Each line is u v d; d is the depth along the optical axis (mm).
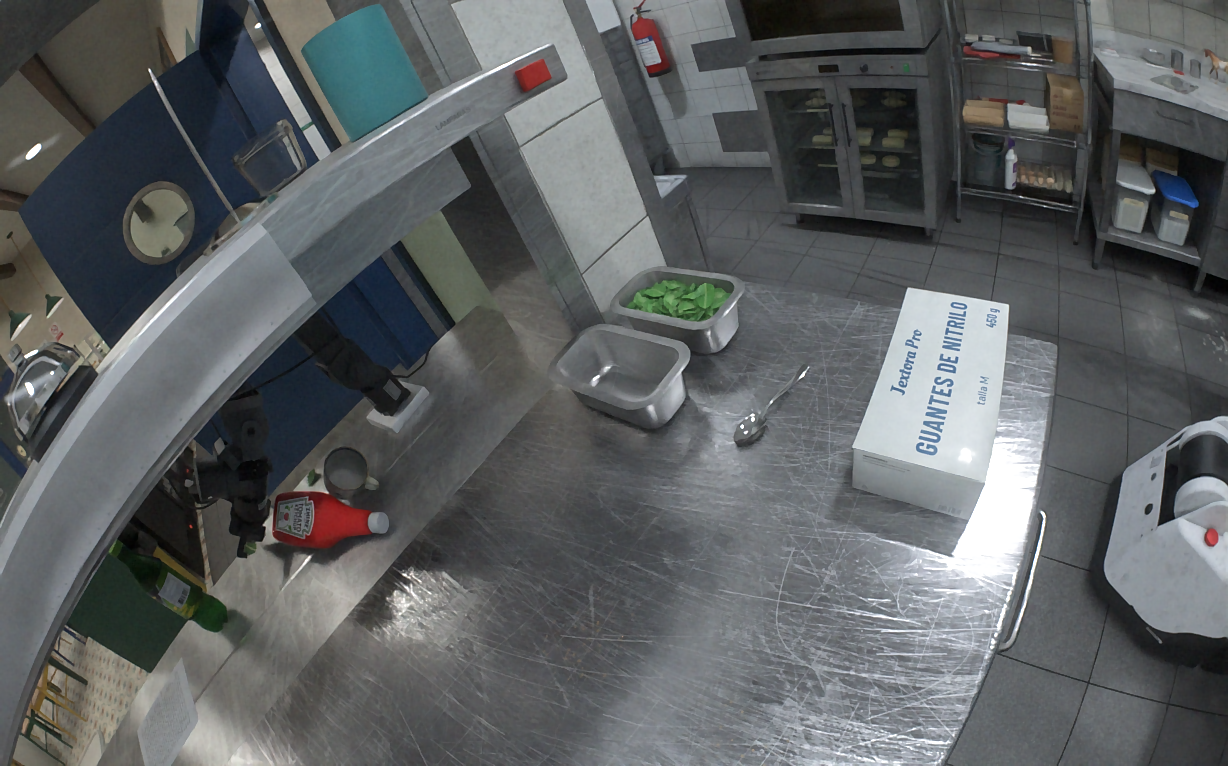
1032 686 743
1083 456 1064
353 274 330
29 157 1362
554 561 480
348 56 292
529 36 510
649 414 534
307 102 887
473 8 445
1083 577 850
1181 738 380
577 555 476
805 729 291
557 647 408
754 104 2764
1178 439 698
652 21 2602
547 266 616
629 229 728
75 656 1845
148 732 397
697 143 3267
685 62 2805
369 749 363
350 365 657
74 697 1491
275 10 703
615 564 456
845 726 281
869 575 361
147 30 1624
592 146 634
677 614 399
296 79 844
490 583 482
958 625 299
